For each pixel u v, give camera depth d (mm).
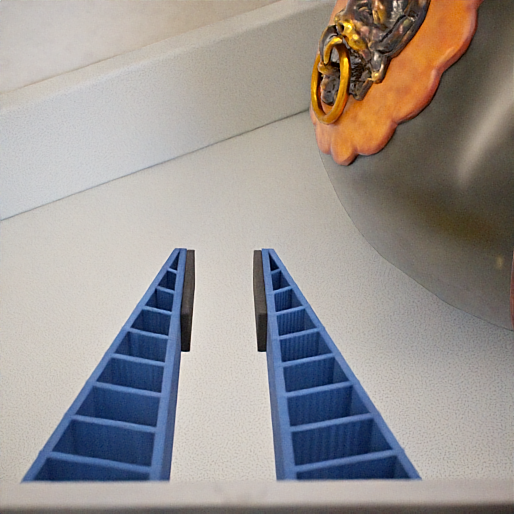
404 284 326
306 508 53
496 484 80
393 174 241
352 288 329
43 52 383
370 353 302
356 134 251
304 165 398
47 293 362
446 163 226
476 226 224
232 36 391
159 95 396
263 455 278
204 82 401
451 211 228
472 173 221
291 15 395
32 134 386
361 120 248
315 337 156
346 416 141
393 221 249
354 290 328
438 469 261
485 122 217
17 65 383
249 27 391
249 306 333
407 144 235
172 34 400
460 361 292
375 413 130
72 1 373
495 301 238
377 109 242
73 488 78
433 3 228
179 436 290
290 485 80
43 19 374
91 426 127
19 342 342
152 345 153
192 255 189
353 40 243
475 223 224
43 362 331
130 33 393
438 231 234
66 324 345
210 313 334
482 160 218
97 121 394
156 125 406
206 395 302
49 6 371
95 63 392
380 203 251
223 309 334
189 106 406
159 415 129
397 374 293
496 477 256
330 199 375
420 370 292
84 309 350
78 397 133
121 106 393
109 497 77
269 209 378
